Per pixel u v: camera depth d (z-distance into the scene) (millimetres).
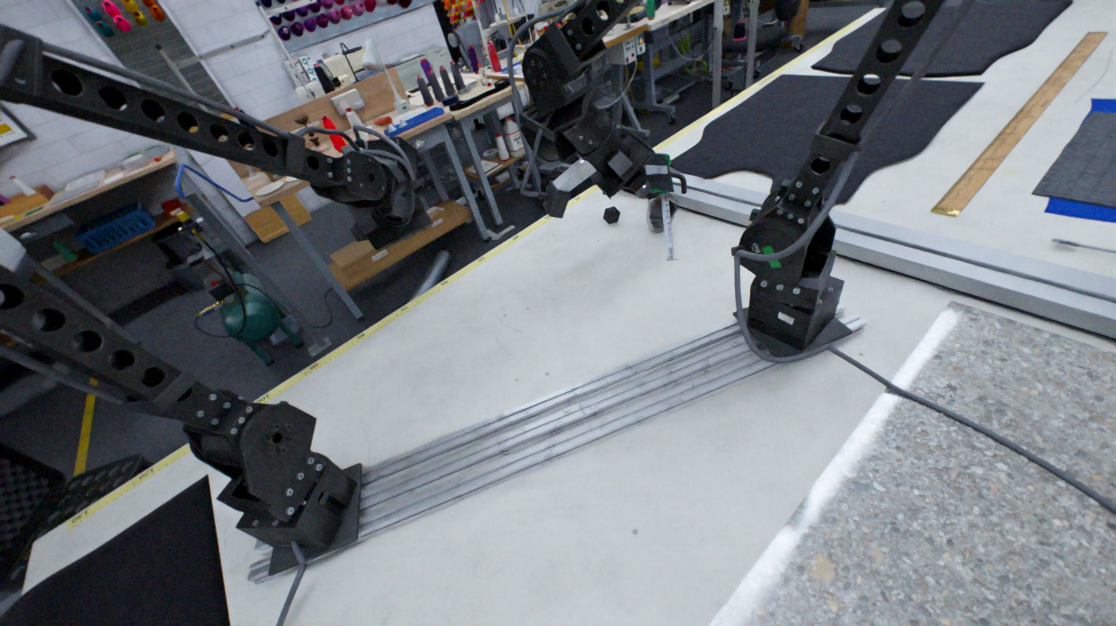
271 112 3374
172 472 701
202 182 3285
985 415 483
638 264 827
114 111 346
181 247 3056
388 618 471
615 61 2999
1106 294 517
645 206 975
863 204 808
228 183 3353
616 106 3402
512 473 555
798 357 526
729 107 1276
